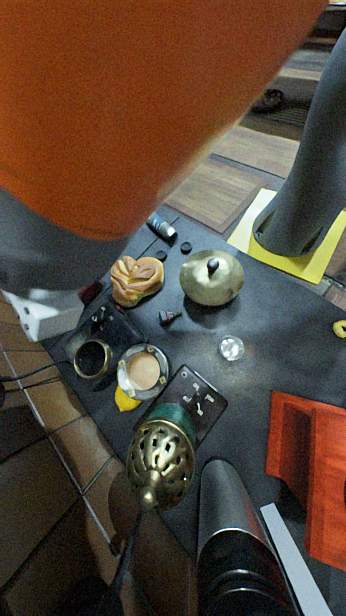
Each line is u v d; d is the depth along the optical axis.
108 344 0.298
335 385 0.270
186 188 1.693
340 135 0.262
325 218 0.380
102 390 0.339
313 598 0.139
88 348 0.296
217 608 0.110
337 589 0.199
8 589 0.115
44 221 0.052
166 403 0.270
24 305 0.109
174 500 0.157
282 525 0.206
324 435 0.162
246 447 0.267
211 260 0.255
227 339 0.324
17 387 0.259
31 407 0.253
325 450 0.158
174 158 0.051
